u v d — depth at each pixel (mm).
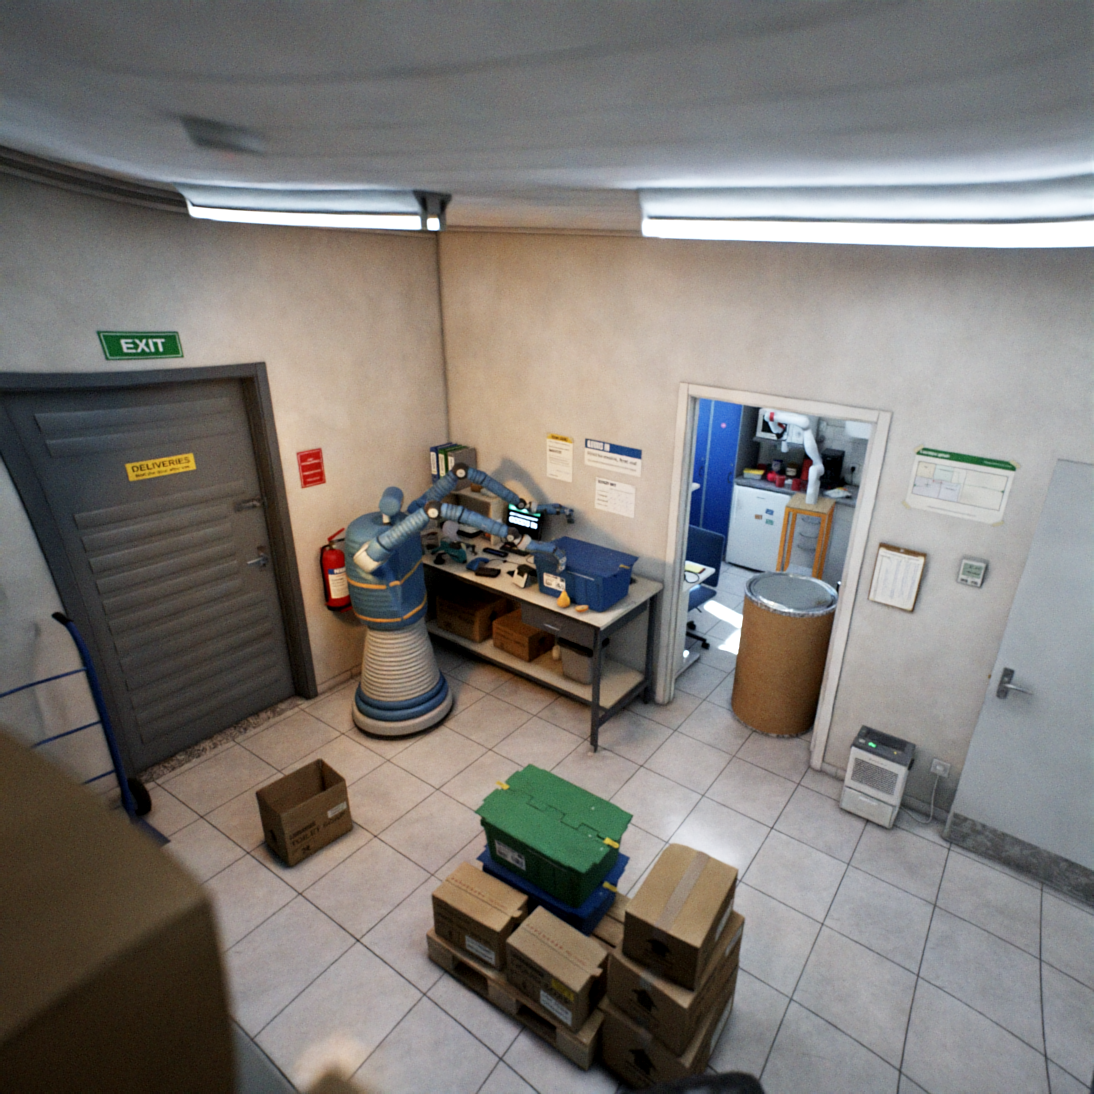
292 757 3919
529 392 4344
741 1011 2709
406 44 616
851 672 3730
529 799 2824
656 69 632
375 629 3968
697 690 4730
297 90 839
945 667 3440
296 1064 2512
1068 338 2752
